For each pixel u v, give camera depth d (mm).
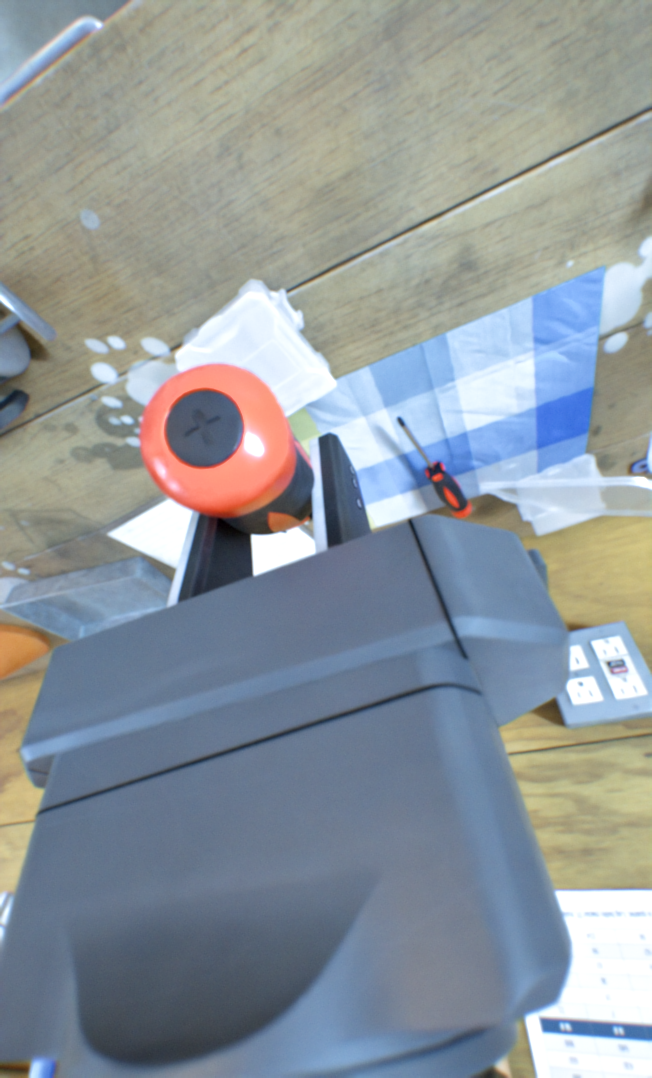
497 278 363
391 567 76
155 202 302
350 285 358
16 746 924
